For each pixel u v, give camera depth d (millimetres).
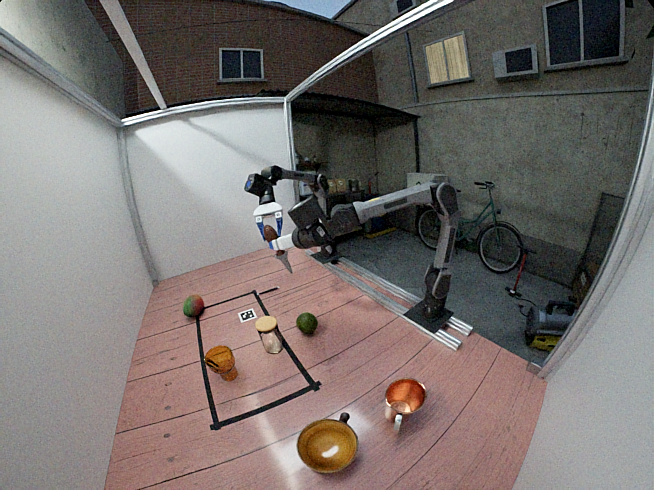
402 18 352
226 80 2667
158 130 820
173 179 976
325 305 818
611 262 168
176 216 1053
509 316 1380
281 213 736
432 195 473
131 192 816
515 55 1567
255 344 633
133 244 832
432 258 2671
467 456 226
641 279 105
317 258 1141
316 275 1046
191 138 955
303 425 368
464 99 1955
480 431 264
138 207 891
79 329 290
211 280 1064
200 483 207
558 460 104
